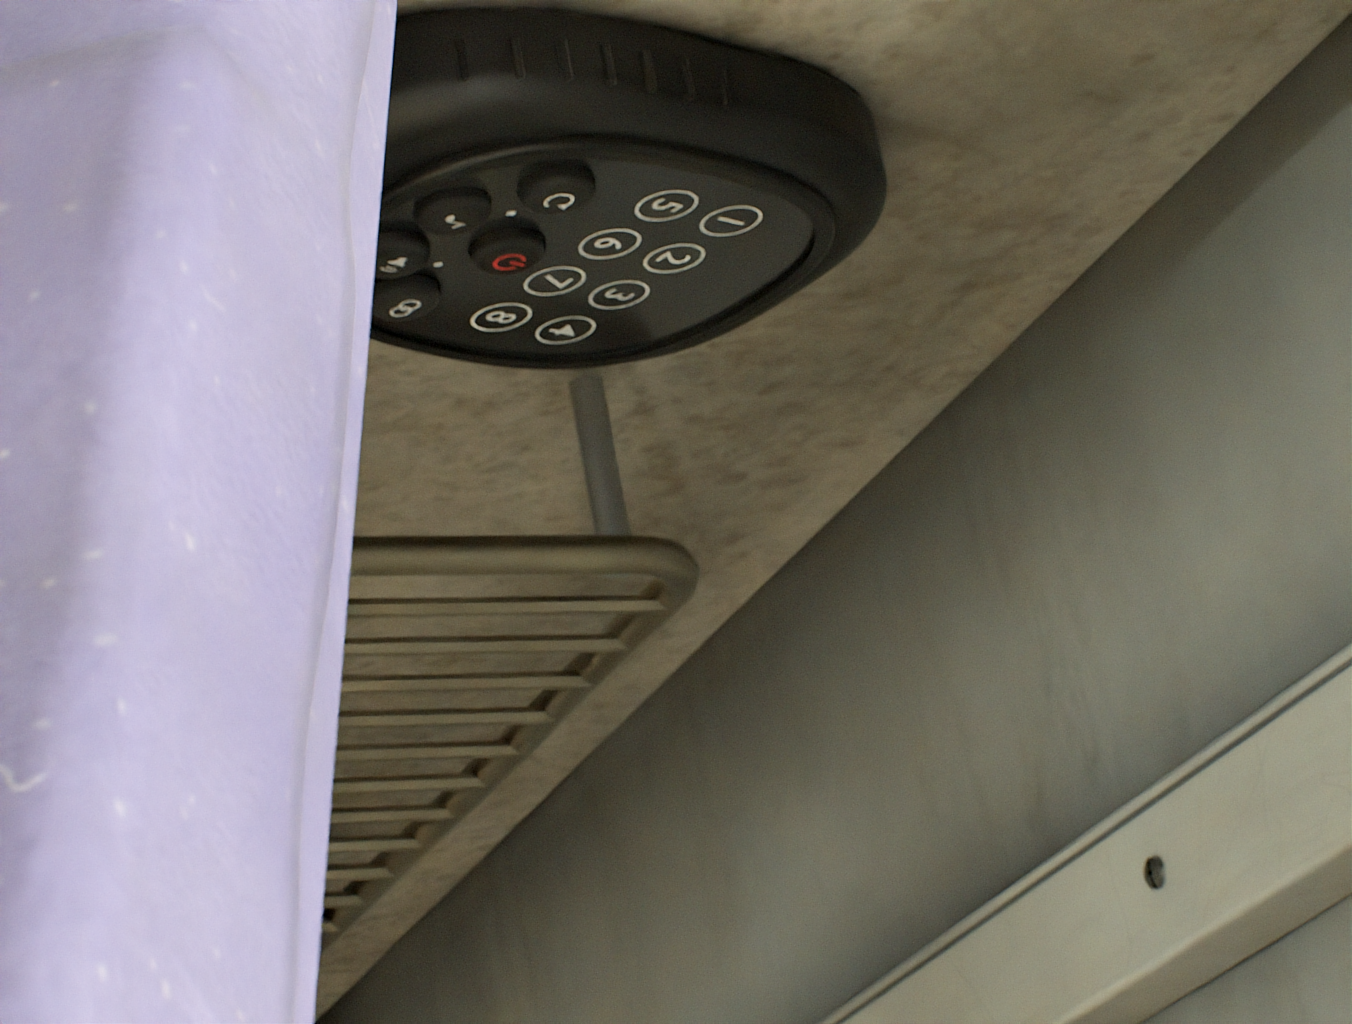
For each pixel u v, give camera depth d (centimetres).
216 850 8.8
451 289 45.9
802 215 45.7
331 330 10.5
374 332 46.4
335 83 11.3
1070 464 57.2
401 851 60.3
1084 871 53.8
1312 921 51.4
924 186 49.2
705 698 69.0
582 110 42.7
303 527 9.9
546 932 75.9
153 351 9.3
